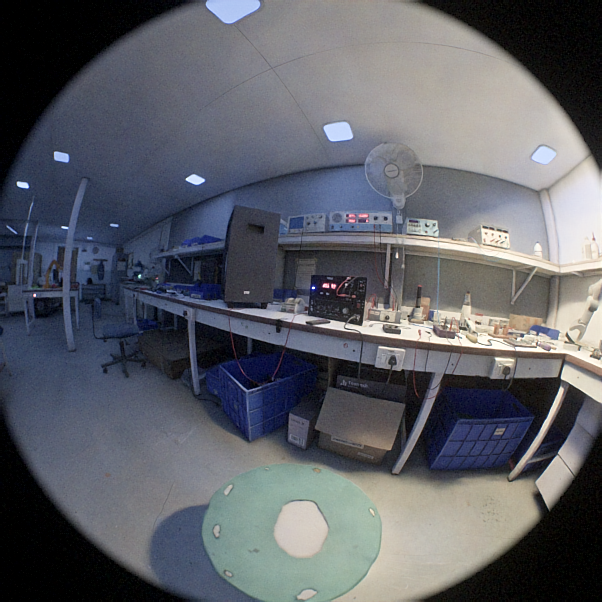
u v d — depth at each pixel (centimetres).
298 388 120.1
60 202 101.0
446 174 114.7
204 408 116.3
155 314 329.4
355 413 78.6
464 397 86.4
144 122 65.7
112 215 227.4
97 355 130.8
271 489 30.8
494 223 100.1
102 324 230.7
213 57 32.9
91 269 391.0
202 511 37.8
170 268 290.0
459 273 120.6
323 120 96.1
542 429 25.5
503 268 100.3
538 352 36.1
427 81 39.1
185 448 73.0
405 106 65.5
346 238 124.0
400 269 135.7
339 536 17.4
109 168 100.4
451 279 124.1
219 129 101.1
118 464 39.5
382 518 40.1
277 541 16.1
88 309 300.4
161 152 111.5
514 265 91.2
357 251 157.1
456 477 50.4
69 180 75.5
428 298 123.6
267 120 97.3
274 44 31.3
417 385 137.7
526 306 89.2
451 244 94.2
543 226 70.1
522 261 68.9
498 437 46.7
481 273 111.2
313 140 121.6
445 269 126.0
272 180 190.6
